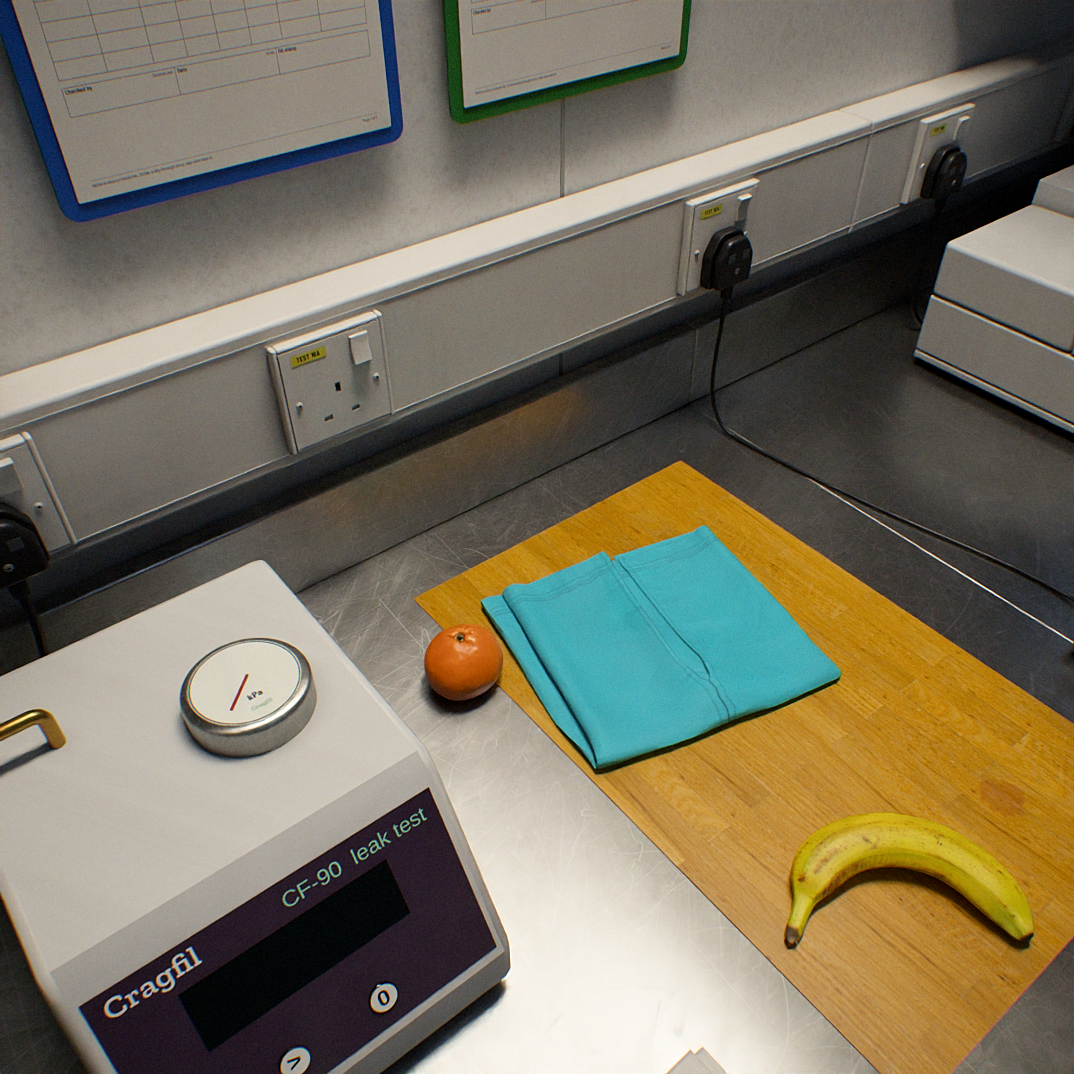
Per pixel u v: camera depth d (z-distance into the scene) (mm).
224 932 454
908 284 1185
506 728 714
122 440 625
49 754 502
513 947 592
